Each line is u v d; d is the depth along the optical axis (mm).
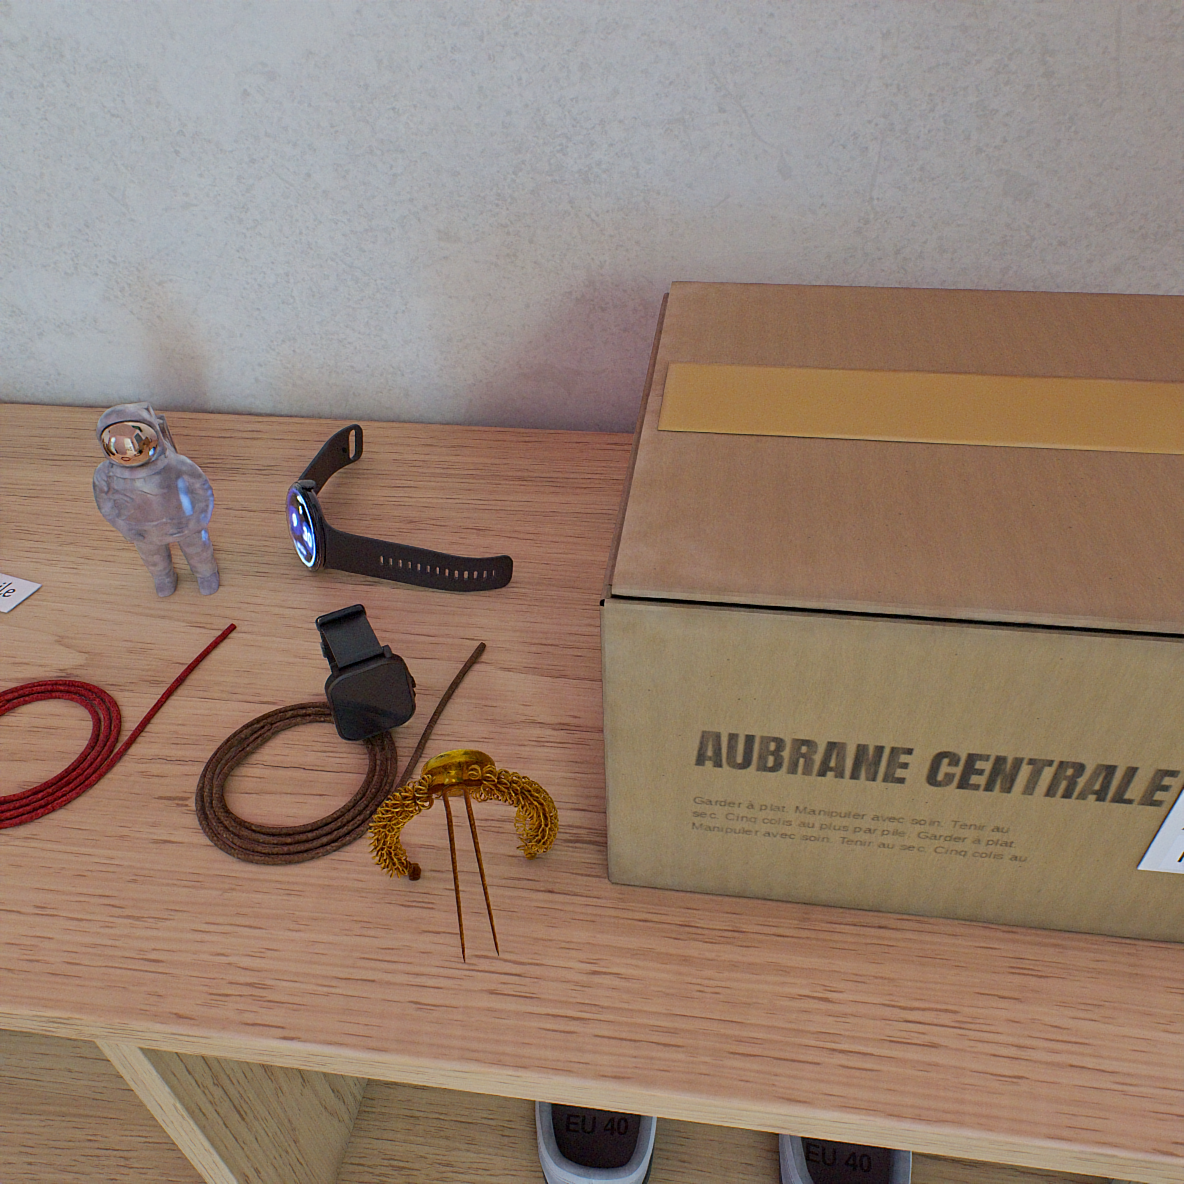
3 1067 650
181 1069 398
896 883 311
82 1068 649
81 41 484
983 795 278
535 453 558
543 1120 564
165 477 422
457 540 494
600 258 520
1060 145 454
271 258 546
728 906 327
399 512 515
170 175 522
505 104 476
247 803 367
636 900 330
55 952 320
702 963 312
